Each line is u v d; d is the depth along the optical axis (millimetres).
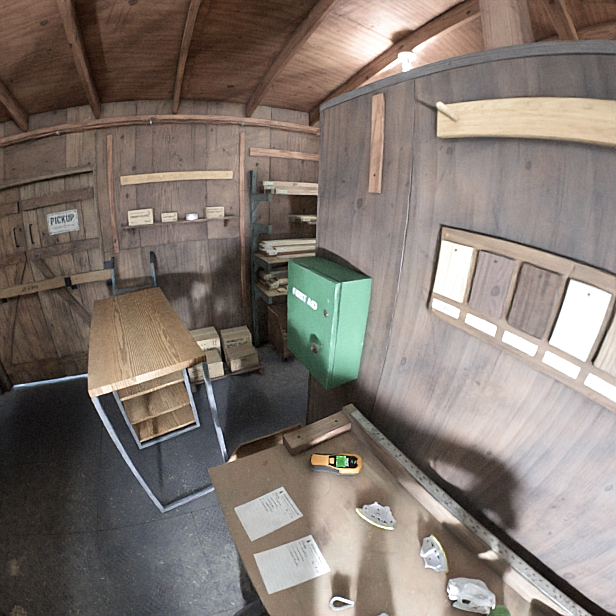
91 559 706
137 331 1166
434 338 576
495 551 331
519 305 369
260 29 1089
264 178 2336
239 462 687
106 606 505
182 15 849
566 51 170
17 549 523
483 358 463
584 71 163
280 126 2208
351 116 677
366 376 829
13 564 429
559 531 252
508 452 403
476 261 443
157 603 616
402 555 418
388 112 558
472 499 474
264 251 2356
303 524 515
